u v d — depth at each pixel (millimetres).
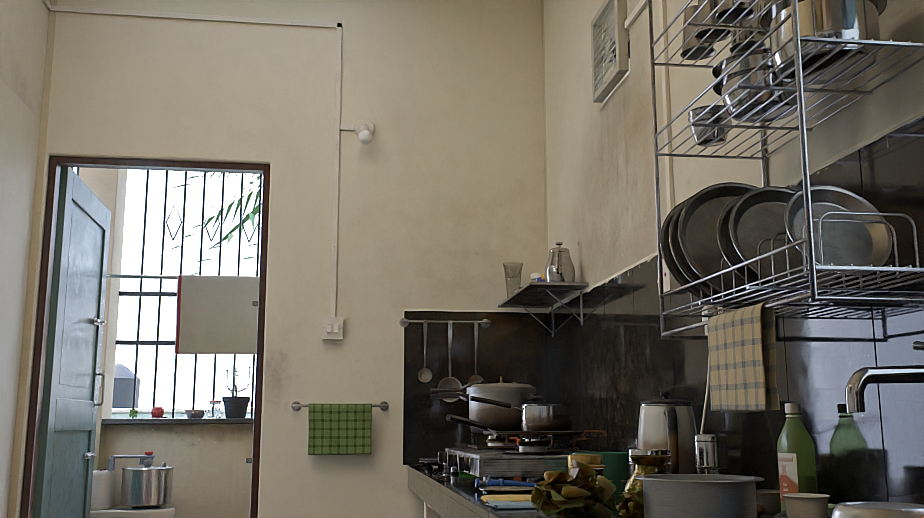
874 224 1441
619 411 2889
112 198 5168
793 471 1642
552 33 3951
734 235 1559
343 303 3825
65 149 3778
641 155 2742
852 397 1186
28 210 3663
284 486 3666
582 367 3334
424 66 4057
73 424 4110
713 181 2210
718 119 1811
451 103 4045
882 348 1508
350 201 3905
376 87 4010
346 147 3944
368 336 3815
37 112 3745
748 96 1627
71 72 3837
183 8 3951
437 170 3982
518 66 4119
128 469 4651
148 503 4624
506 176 4021
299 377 3748
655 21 2648
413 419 3778
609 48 3022
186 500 5037
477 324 3820
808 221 1276
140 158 3824
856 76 1487
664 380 2500
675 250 1759
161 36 3917
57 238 3835
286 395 3728
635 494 1516
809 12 1408
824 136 1709
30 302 3655
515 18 4158
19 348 3597
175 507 5023
